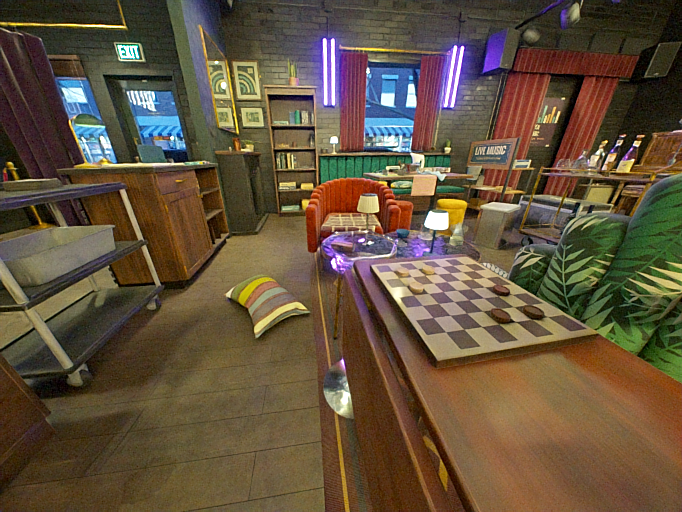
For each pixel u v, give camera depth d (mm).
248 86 3170
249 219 2780
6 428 645
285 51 3074
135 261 1522
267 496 635
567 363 252
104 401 891
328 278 1788
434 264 457
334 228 1646
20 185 939
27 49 1943
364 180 2020
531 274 424
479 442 183
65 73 2821
